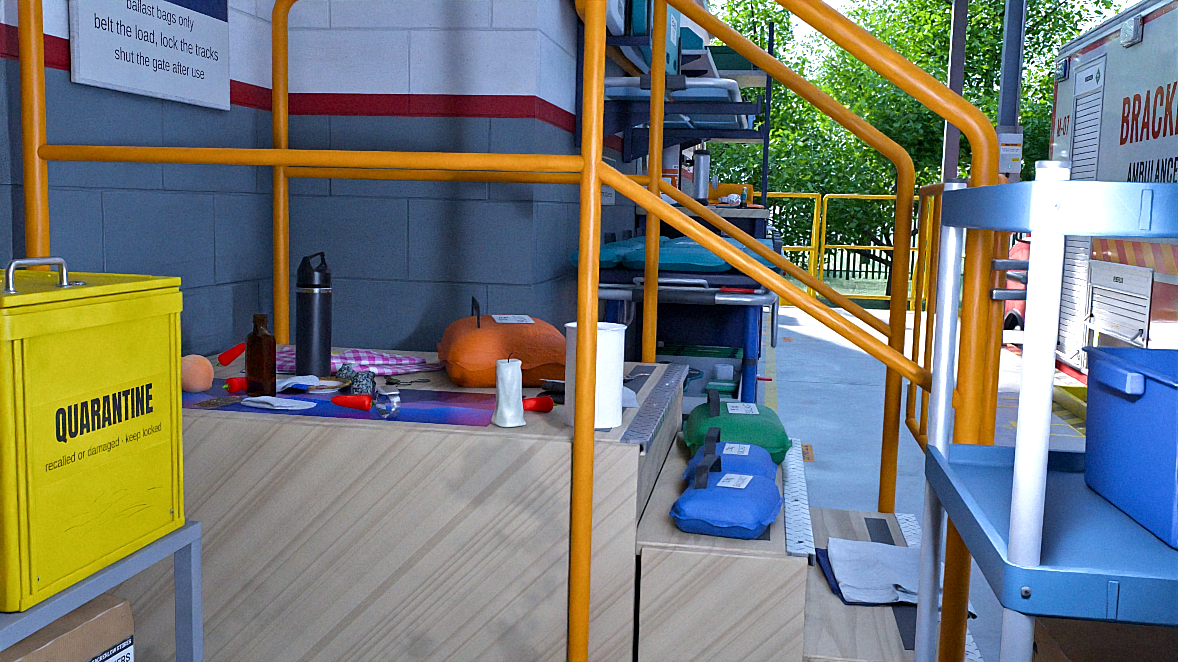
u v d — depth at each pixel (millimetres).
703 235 1706
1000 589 964
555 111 3149
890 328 2623
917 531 2502
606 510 1800
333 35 2949
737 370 4565
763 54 2595
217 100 2587
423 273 2981
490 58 2886
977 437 1672
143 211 2335
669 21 4155
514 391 1879
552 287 3224
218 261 2664
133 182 2293
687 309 5740
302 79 2977
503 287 2949
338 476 1871
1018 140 7386
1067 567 940
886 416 2645
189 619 1651
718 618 1789
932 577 1438
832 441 4287
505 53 2878
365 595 1887
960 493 1181
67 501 1361
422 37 2910
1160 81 5328
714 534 1853
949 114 1625
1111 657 1179
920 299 2564
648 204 1715
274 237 2848
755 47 2598
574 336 1887
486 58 2888
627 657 1822
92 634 1534
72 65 2061
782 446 2362
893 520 2593
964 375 1662
